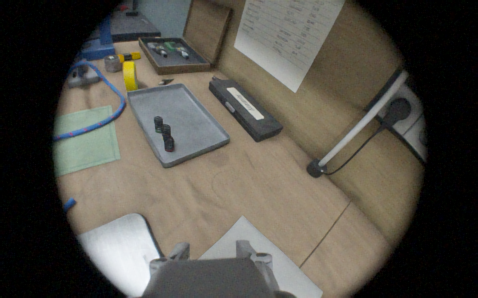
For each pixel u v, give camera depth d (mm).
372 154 331
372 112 279
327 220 342
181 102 462
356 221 360
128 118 375
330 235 320
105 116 358
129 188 274
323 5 306
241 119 460
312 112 416
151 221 252
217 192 318
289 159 435
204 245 251
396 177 301
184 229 259
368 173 348
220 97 510
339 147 351
